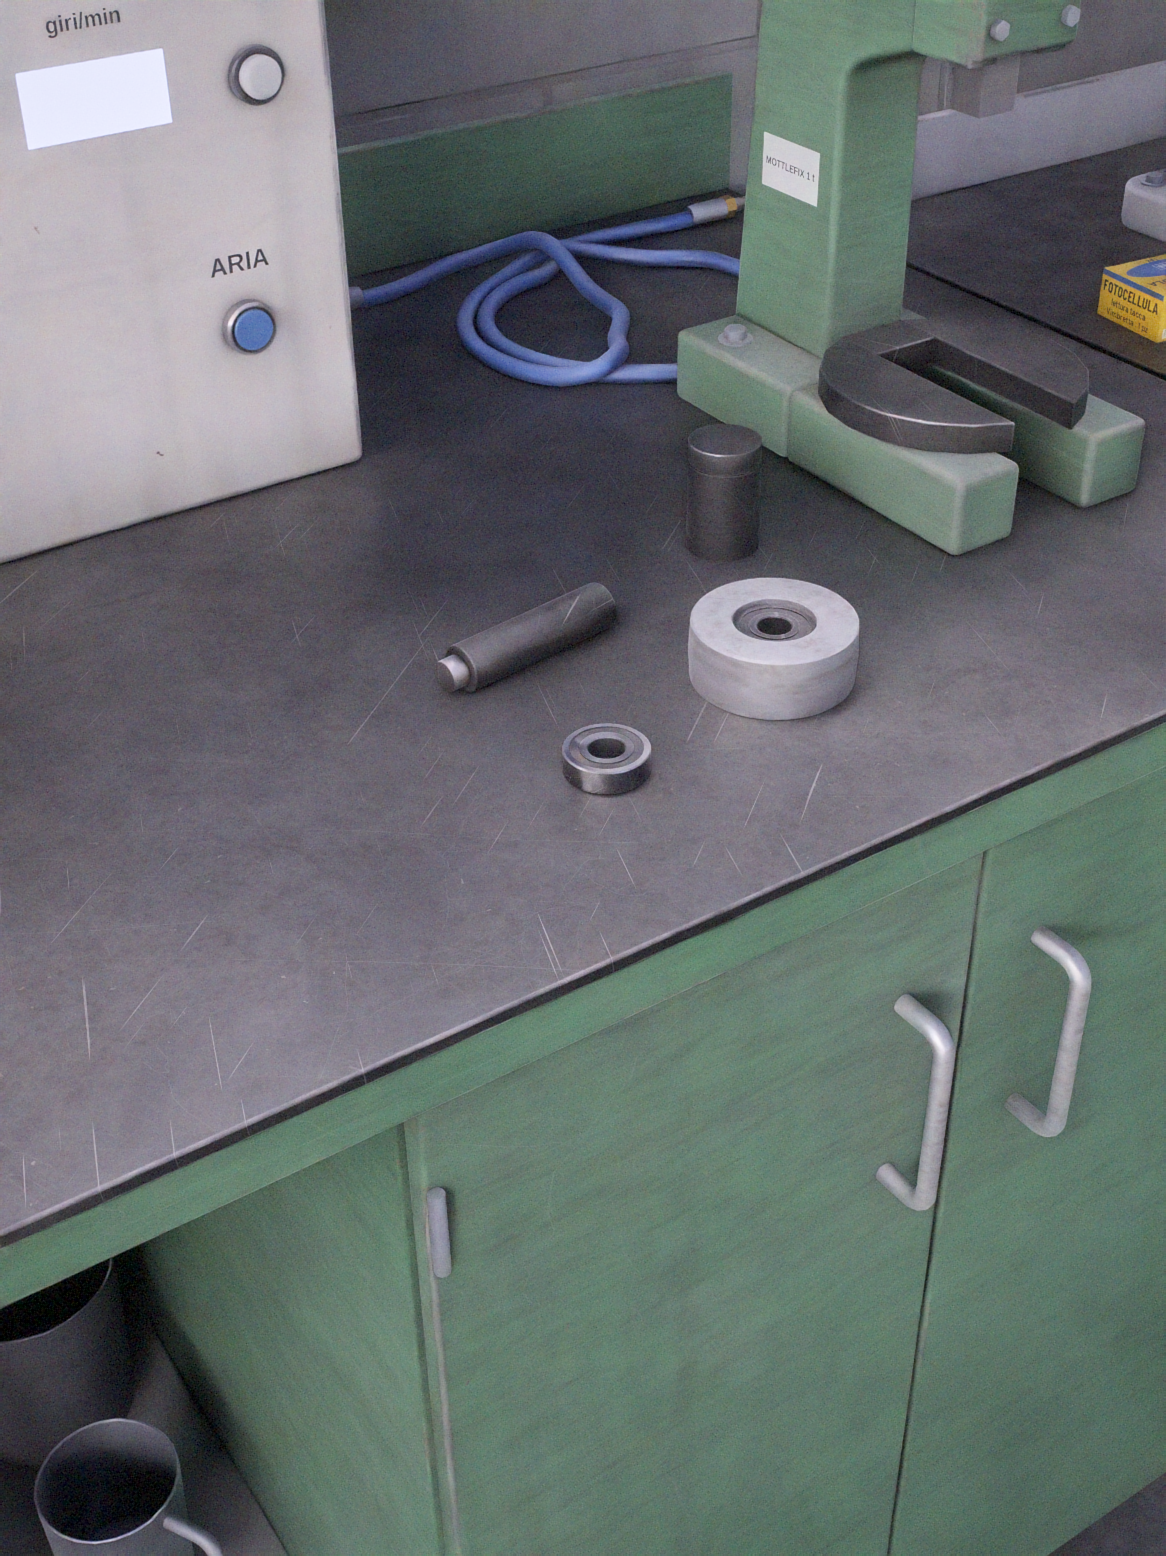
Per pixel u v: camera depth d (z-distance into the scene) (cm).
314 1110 70.9
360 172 133.0
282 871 80.6
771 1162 95.3
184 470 105.9
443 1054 73.4
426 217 137.6
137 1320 150.7
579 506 107.4
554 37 140.0
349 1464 108.8
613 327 124.7
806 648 88.6
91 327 98.8
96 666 94.2
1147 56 175.3
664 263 137.0
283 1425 120.7
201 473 106.6
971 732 88.5
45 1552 134.1
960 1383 120.0
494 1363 90.3
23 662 94.6
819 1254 102.4
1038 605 97.9
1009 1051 103.3
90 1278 144.8
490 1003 73.7
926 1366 116.1
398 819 83.5
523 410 118.0
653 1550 108.0
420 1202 82.2
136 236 97.8
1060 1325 124.3
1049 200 163.5
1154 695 90.9
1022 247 154.3
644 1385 98.8
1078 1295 123.6
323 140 101.1
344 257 105.2
